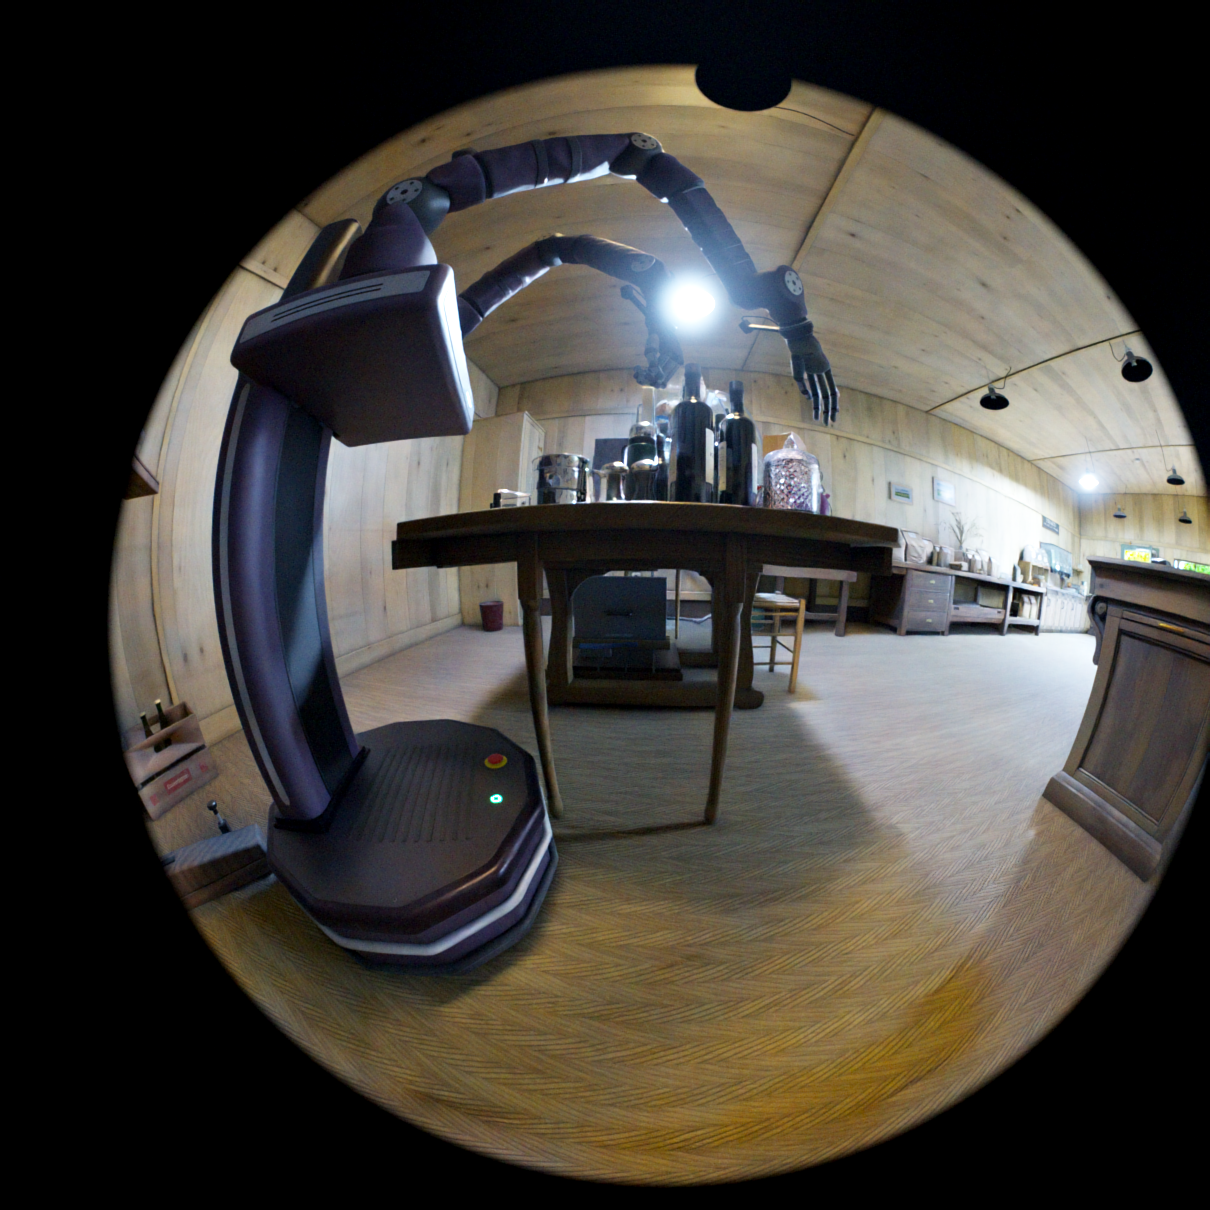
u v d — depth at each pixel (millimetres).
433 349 243
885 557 495
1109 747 293
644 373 474
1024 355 1078
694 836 702
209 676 437
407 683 1457
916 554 2884
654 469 631
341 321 123
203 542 375
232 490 140
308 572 337
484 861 332
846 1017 209
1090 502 2801
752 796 848
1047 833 370
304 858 195
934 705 1315
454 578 2782
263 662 218
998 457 3121
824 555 613
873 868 524
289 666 277
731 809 798
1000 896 297
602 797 839
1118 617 311
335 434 355
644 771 973
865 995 238
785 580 3533
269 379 119
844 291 1430
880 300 1392
